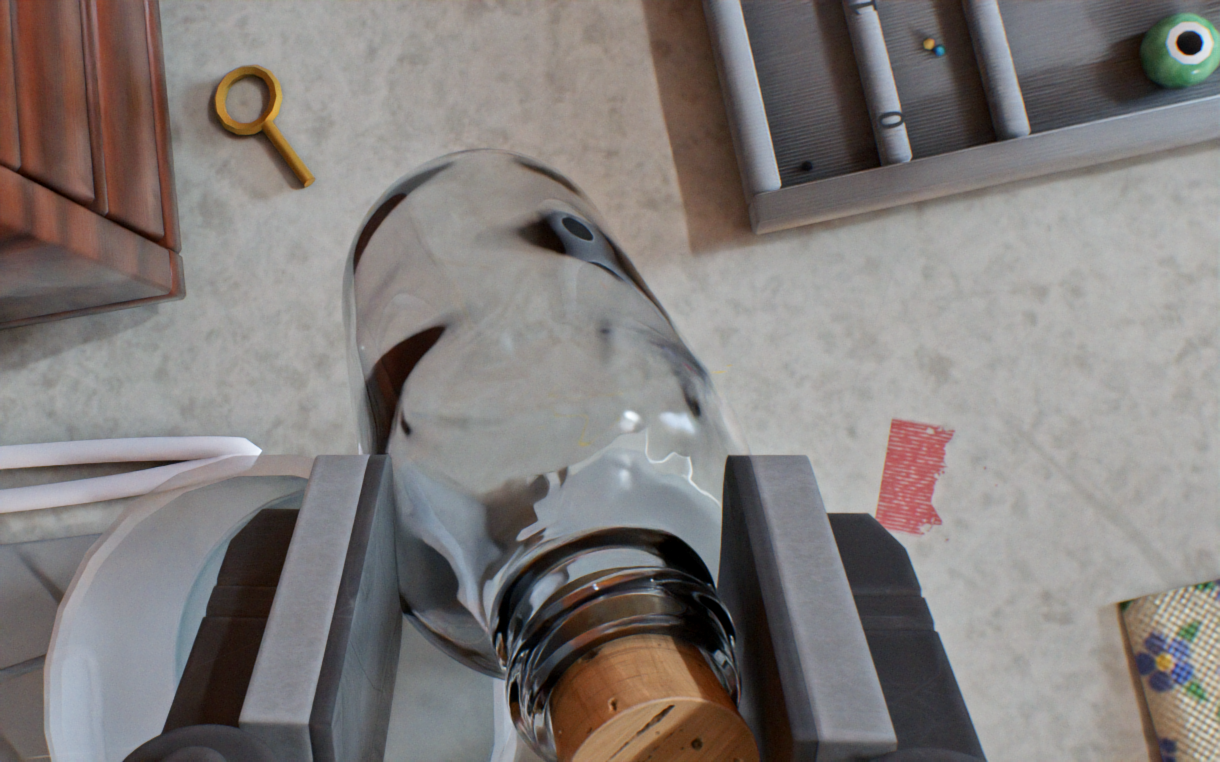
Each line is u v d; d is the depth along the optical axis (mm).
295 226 276
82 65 233
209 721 93
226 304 278
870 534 105
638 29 261
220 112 280
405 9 274
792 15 248
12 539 286
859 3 239
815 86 246
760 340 248
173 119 286
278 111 278
